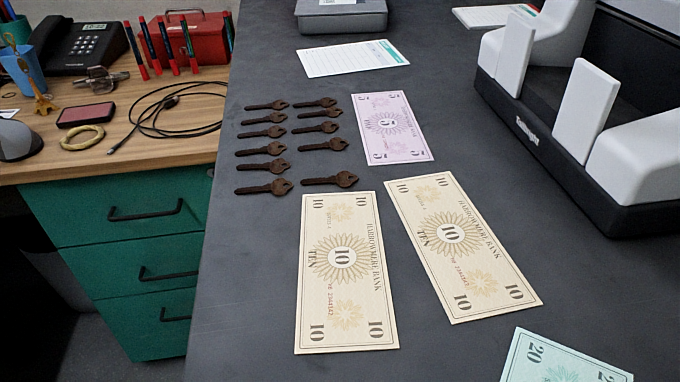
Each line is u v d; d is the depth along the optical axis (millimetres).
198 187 828
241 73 605
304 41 697
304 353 265
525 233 340
